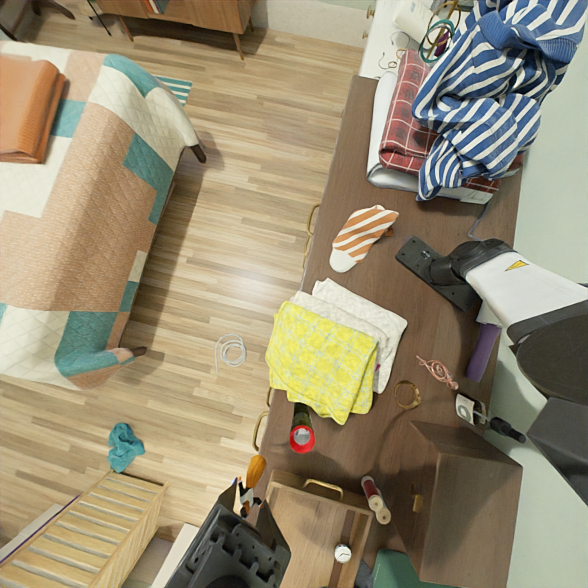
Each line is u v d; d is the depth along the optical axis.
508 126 0.252
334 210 0.391
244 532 0.160
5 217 0.673
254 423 1.169
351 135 0.406
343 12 1.251
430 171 0.321
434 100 0.302
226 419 1.171
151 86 0.814
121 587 0.892
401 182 0.380
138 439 1.155
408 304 0.374
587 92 0.330
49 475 1.138
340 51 1.402
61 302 0.716
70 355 0.787
